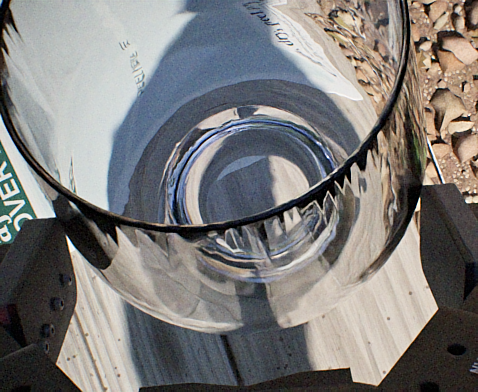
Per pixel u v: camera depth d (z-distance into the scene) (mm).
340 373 112
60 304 154
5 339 121
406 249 413
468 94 1205
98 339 407
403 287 412
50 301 152
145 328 408
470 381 98
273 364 407
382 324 410
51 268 155
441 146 1179
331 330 409
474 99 1205
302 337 409
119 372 406
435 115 1201
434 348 104
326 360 408
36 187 408
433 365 101
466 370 100
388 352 409
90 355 406
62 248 164
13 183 408
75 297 171
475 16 1193
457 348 105
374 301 411
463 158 1182
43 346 142
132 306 408
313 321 409
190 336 408
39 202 408
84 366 406
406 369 101
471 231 145
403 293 411
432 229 160
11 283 138
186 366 407
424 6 1212
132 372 406
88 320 407
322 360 408
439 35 1210
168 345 407
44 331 146
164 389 111
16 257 147
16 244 151
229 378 407
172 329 408
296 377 111
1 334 122
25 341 135
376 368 408
